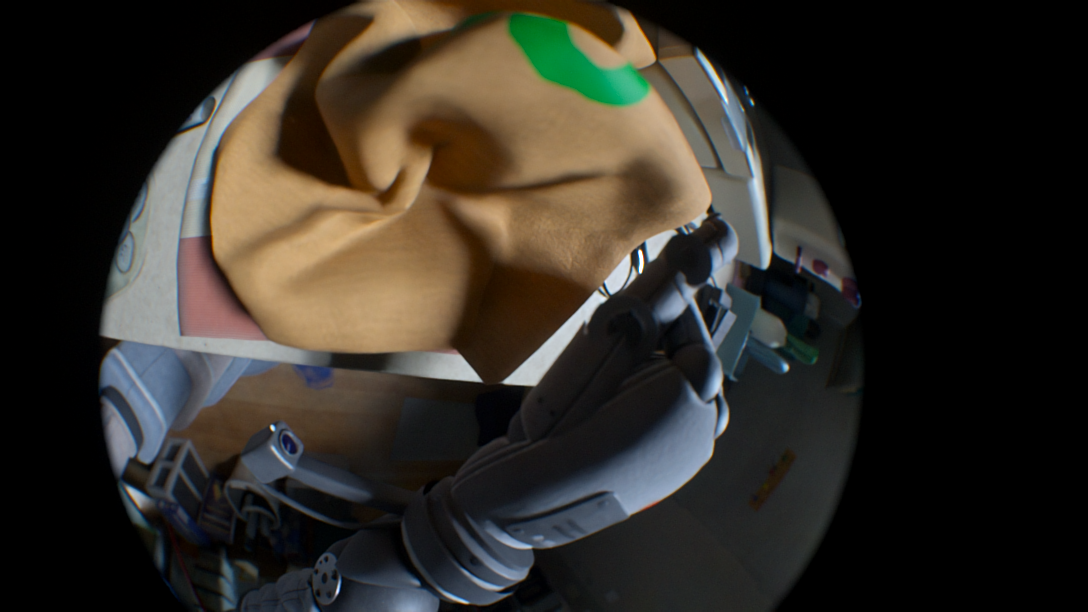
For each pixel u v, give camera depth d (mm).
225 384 436
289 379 927
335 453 1197
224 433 842
